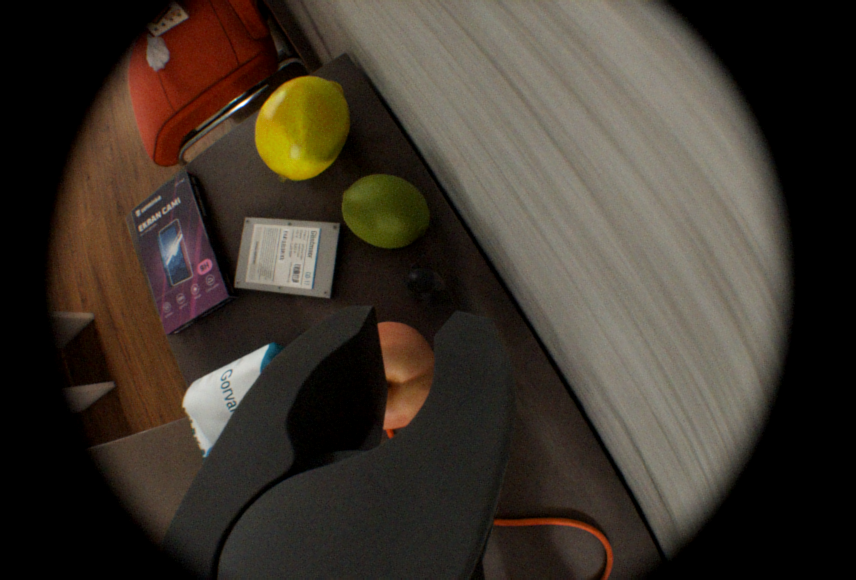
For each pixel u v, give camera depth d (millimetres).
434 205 294
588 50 56
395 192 238
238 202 321
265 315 305
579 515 252
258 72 739
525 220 147
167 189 317
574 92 68
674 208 60
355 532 61
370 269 296
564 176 94
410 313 287
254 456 75
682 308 74
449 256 288
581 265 118
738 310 56
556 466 259
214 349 309
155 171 1289
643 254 78
